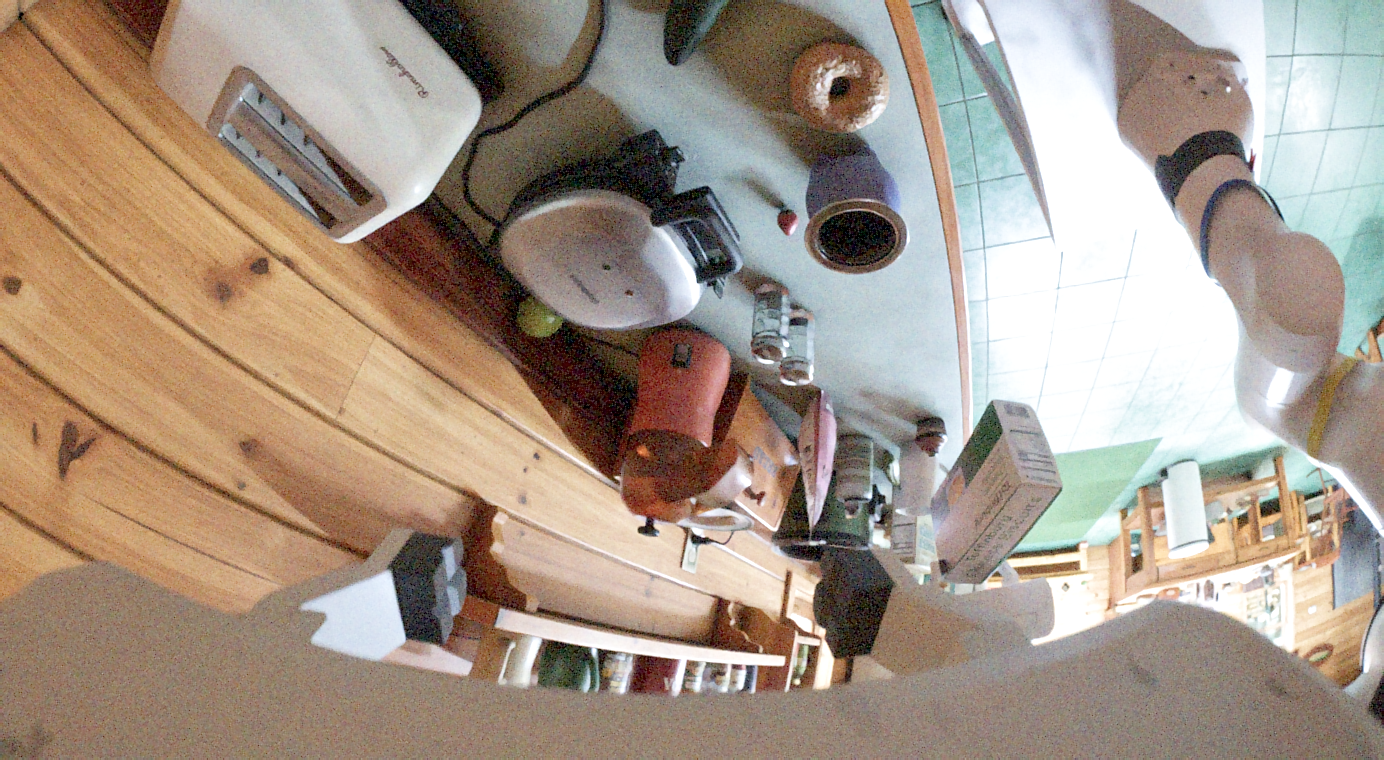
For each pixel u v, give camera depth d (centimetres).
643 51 42.5
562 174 51.1
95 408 31.9
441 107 40.1
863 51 36.0
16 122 24.0
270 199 50.3
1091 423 226.5
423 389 65.5
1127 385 189.7
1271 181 76.8
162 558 34.7
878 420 89.8
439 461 65.8
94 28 30.1
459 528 66.3
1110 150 44.1
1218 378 158.8
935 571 48.4
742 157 50.1
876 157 42.1
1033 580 43.3
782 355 61.2
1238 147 25.0
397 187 37.5
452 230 70.7
